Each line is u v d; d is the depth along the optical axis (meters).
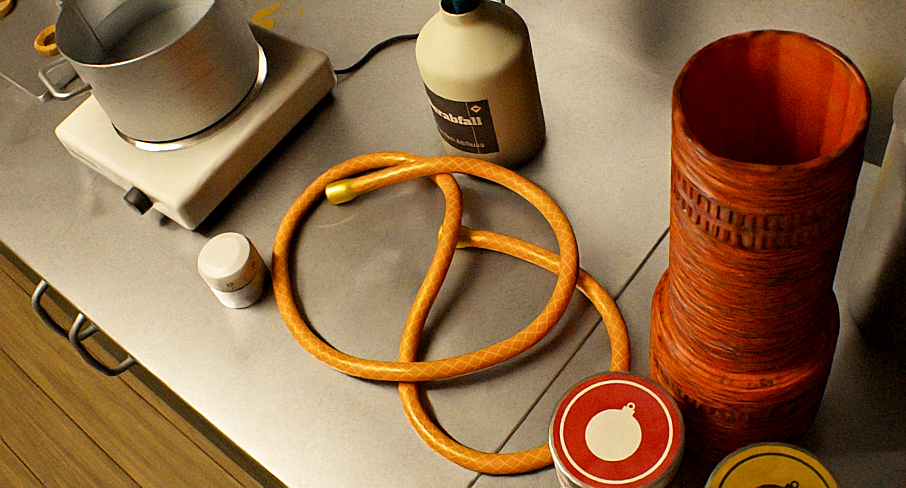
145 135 1.009
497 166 0.963
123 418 1.920
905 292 0.716
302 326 0.911
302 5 1.234
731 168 0.486
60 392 1.990
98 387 1.978
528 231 0.947
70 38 0.999
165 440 1.870
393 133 1.063
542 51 1.095
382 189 1.017
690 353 0.679
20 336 2.104
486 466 0.792
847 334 0.814
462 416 0.842
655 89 1.027
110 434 1.903
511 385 0.851
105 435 1.904
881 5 0.764
